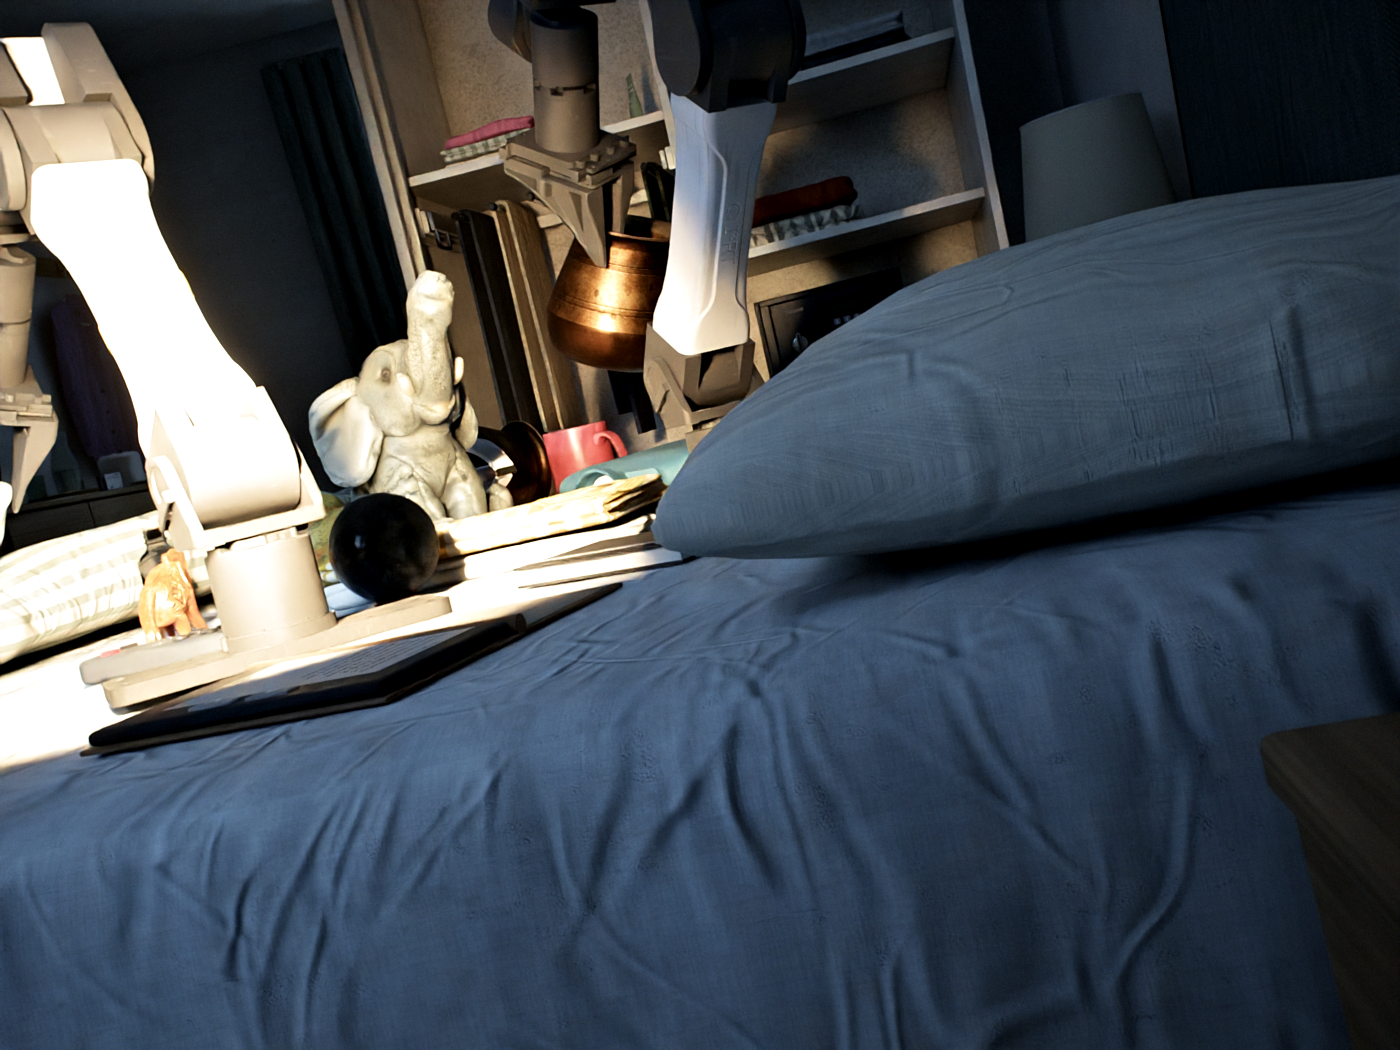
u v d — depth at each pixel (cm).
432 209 344.1
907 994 53.8
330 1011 56.8
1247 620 52.0
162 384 94.5
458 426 160.1
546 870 55.1
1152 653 52.2
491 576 119.9
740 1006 54.6
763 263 336.0
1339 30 133.7
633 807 54.6
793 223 318.8
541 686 63.2
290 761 60.5
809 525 62.8
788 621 64.5
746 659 58.1
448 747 57.9
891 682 54.0
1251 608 52.2
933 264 363.1
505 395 334.8
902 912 53.5
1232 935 52.1
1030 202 238.5
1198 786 51.7
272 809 57.7
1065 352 61.5
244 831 57.5
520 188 354.0
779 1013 54.5
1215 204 77.2
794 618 64.9
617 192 138.6
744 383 125.8
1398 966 37.1
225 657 91.4
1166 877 52.2
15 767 78.5
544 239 374.7
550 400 339.0
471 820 55.7
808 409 64.1
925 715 53.2
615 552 98.4
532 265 336.4
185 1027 57.6
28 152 100.6
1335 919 42.7
